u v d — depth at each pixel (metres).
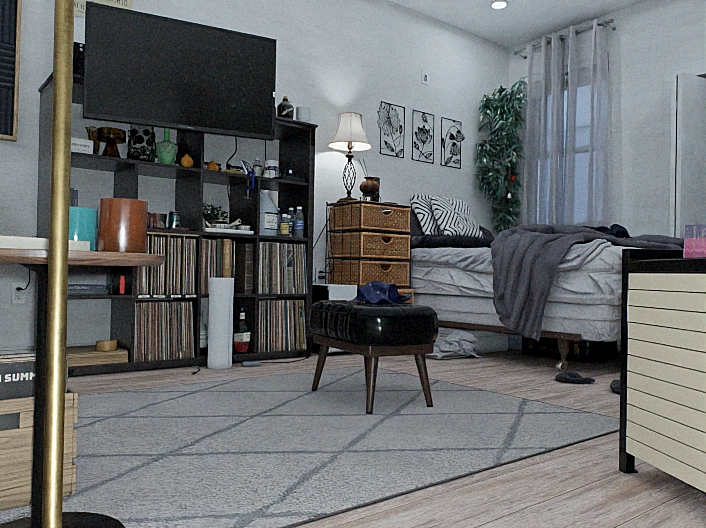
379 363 3.541
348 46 4.477
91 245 1.227
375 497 1.399
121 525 1.195
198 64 3.094
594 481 1.556
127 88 2.940
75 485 1.376
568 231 3.904
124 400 2.383
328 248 4.369
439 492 1.456
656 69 4.580
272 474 1.544
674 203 4.202
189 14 3.698
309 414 2.207
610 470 1.647
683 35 4.429
